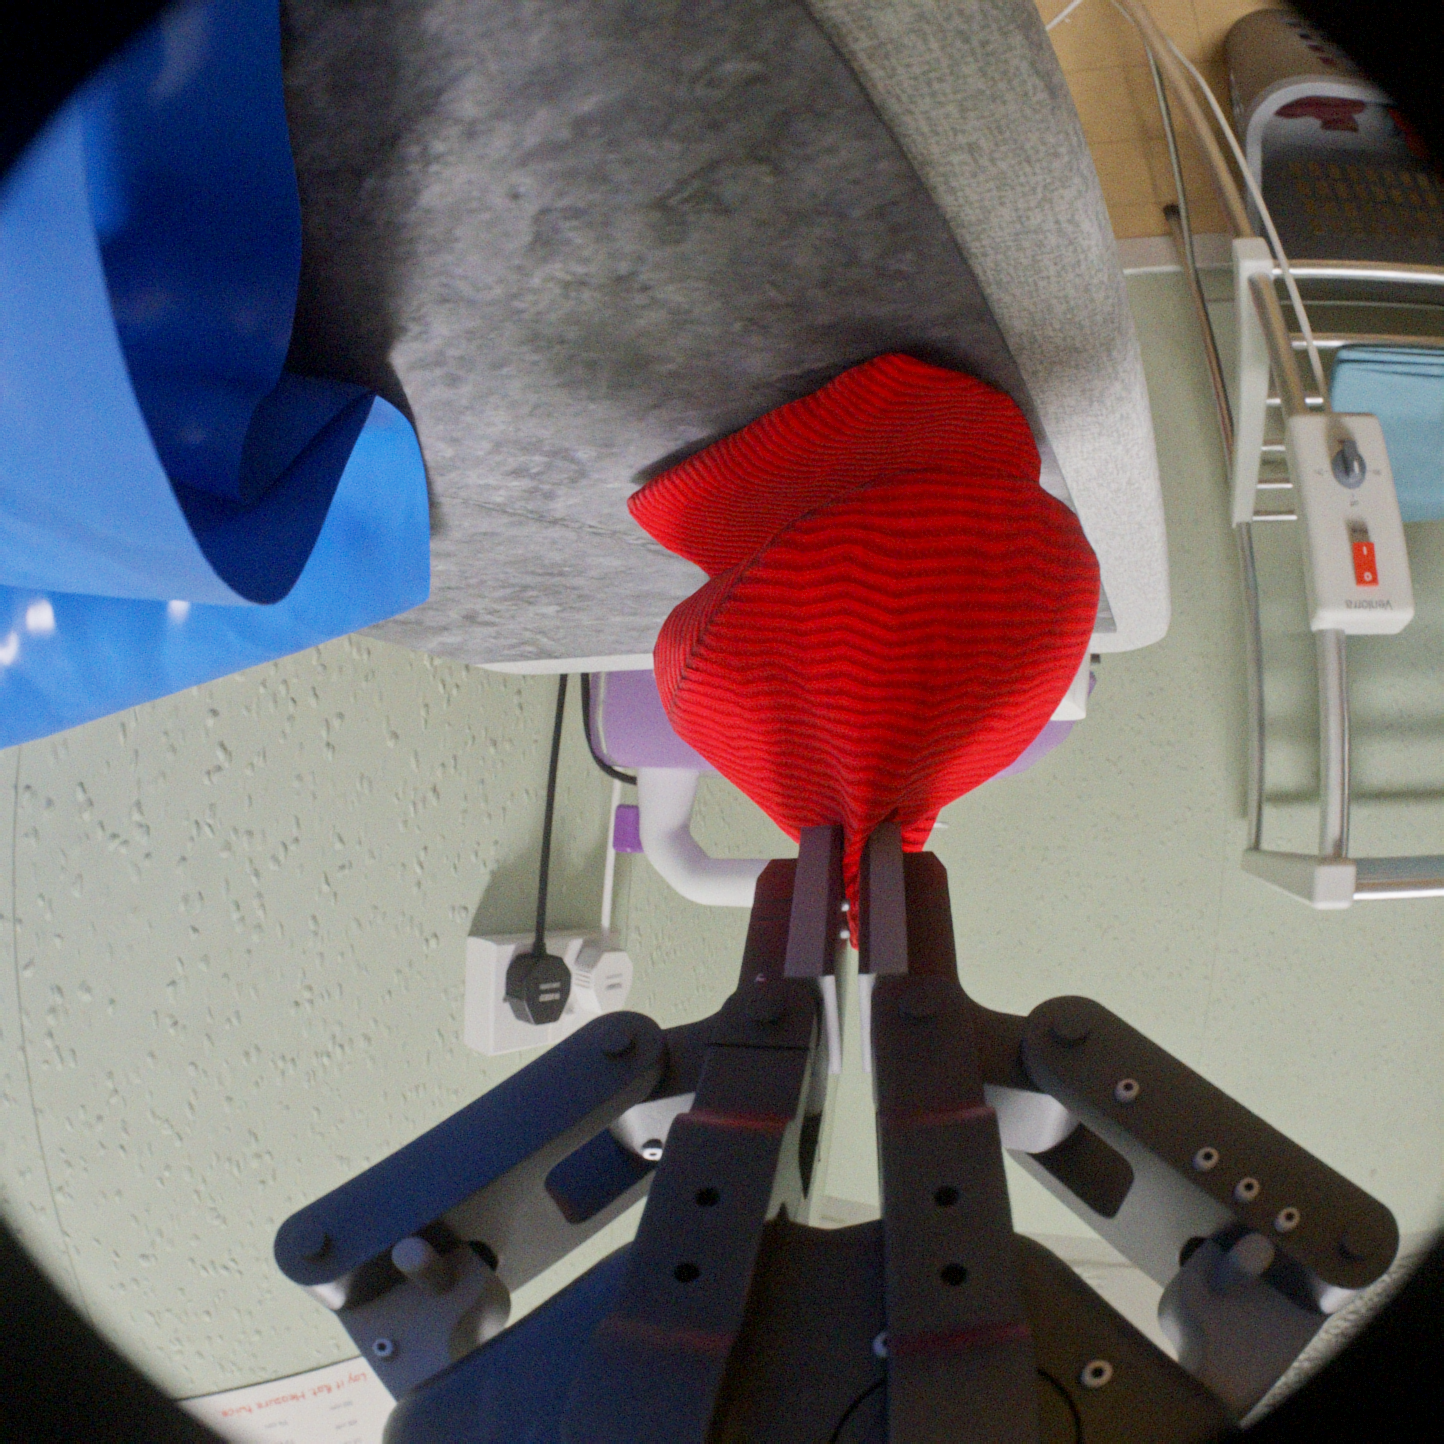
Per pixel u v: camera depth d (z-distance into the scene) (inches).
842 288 4.12
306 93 2.43
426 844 20.83
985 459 5.66
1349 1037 29.11
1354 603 14.25
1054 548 4.48
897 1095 3.19
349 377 5.23
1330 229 27.53
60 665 5.34
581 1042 3.73
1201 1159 2.42
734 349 4.89
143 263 3.25
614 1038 3.66
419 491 7.03
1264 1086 31.19
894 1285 2.19
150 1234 11.65
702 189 3.37
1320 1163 2.19
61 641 5.21
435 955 20.82
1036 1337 2.01
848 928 4.63
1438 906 27.62
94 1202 10.64
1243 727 35.67
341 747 18.60
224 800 15.65
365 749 19.24
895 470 5.79
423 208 3.44
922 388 4.63
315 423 4.02
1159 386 40.25
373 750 19.45
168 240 3.18
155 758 14.14
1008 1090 3.30
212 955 14.96
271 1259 14.40
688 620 5.54
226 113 2.36
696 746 6.12
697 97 2.73
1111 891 38.15
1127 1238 2.83
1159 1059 3.00
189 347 3.57
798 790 5.42
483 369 5.21
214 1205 13.48
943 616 4.38
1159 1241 2.61
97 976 12.27
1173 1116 2.70
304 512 3.51
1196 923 35.33
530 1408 1.97
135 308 3.40
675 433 6.17
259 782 16.51
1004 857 41.60
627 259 3.98
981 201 3.33
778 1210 2.98
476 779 22.50
